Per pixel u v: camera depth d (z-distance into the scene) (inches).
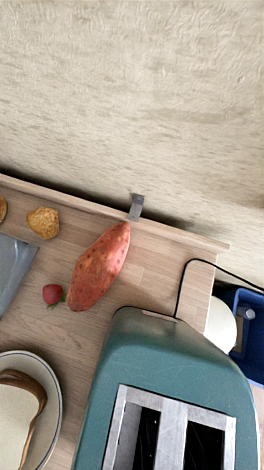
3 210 15.66
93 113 7.56
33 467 10.32
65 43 5.42
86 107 7.39
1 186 17.07
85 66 5.87
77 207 15.52
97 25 4.77
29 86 7.34
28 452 10.73
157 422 6.10
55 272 14.50
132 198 14.14
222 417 5.92
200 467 6.62
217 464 5.81
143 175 10.65
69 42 5.36
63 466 10.80
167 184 10.71
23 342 12.90
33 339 12.96
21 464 9.94
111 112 7.21
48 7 4.75
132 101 6.47
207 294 13.99
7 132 11.12
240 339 41.98
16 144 12.15
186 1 3.89
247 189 8.84
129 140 8.34
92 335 13.05
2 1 4.96
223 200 10.37
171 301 13.82
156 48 4.82
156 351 6.56
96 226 15.79
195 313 13.55
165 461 5.57
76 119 8.20
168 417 5.91
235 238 14.89
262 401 38.59
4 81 7.52
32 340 12.94
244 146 6.69
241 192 9.19
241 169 7.77
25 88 7.50
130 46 4.97
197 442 7.15
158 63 5.12
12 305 13.69
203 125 6.44
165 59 4.98
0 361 12.06
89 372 12.33
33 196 16.73
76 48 5.45
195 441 7.30
